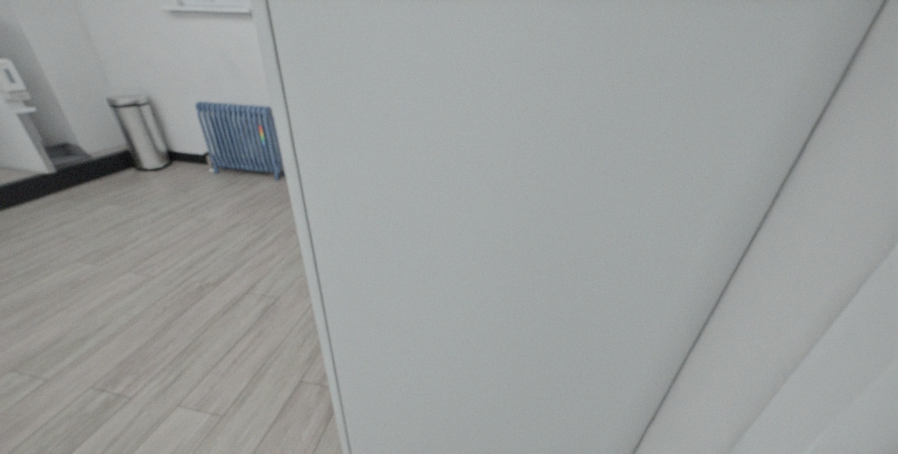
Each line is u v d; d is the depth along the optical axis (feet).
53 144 9.420
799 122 0.833
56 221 7.468
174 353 4.575
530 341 1.340
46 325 4.920
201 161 10.831
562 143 0.962
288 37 0.968
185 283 5.821
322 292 1.434
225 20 8.620
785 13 0.744
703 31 0.785
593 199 1.022
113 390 4.086
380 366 1.594
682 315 1.153
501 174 1.040
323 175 1.162
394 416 1.768
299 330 4.997
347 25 0.924
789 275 0.858
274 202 8.642
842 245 0.736
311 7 0.920
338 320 1.498
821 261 0.779
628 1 0.785
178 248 6.724
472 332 1.377
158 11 8.837
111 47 9.571
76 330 4.859
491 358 1.427
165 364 4.422
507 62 0.892
